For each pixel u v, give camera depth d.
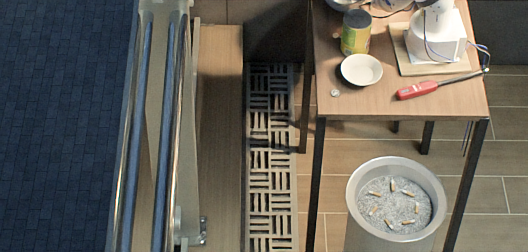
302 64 3.585
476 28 3.470
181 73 2.117
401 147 3.342
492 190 3.232
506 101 3.487
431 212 2.464
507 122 3.423
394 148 3.339
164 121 2.023
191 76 2.397
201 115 3.181
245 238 3.092
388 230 2.427
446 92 2.519
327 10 2.707
